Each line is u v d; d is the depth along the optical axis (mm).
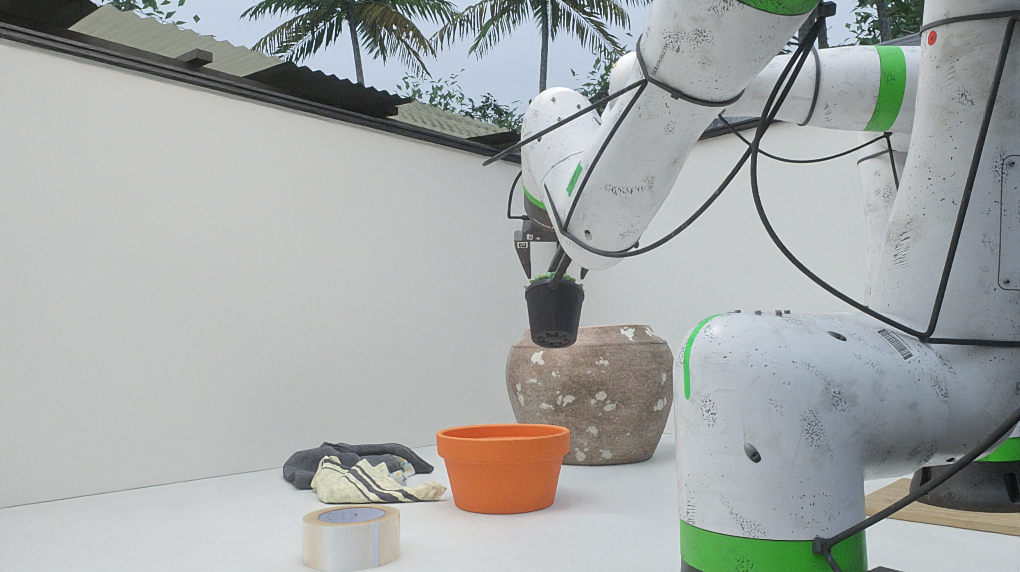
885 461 535
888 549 835
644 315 2008
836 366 513
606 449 1437
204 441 1402
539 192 933
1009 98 542
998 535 883
